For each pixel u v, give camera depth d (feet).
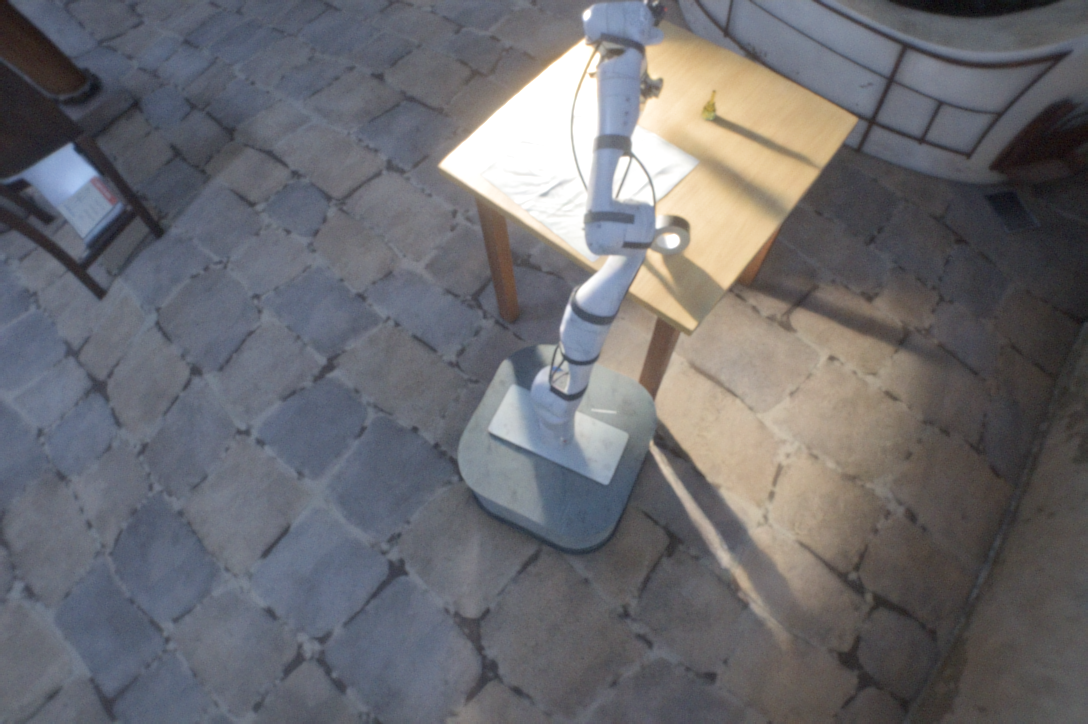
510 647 5.265
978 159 6.873
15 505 5.942
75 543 5.738
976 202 7.153
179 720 4.995
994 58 5.636
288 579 5.582
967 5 8.268
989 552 5.344
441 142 7.807
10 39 7.574
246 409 6.330
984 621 4.736
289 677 5.204
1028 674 3.993
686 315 3.887
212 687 5.148
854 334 6.402
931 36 5.702
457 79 8.295
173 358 6.625
